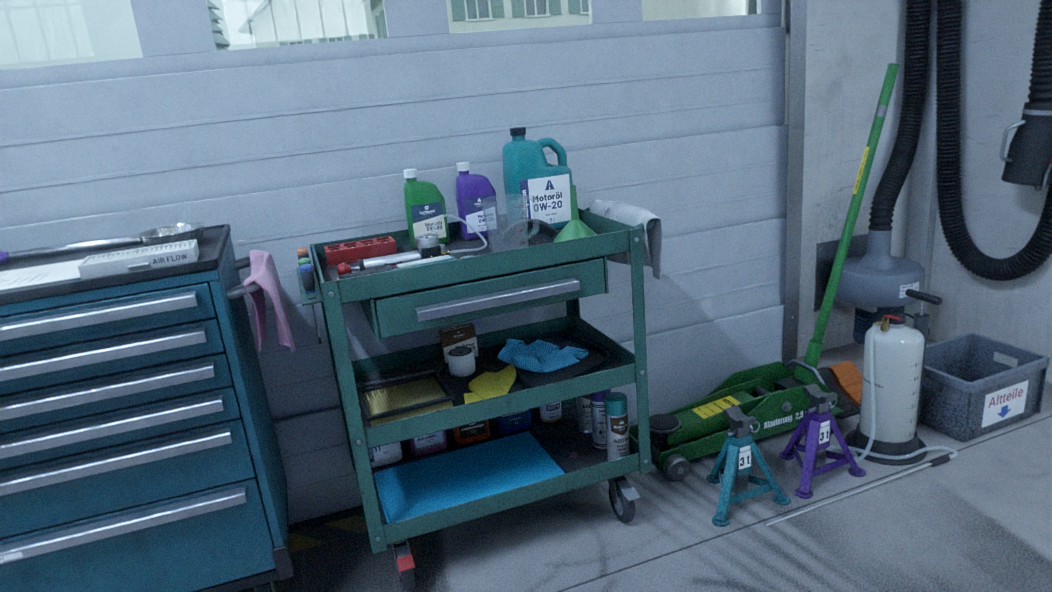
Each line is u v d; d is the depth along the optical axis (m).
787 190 2.428
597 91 2.164
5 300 1.268
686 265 2.394
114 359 1.365
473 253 1.804
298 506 2.096
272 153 1.878
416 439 2.051
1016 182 2.313
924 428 2.309
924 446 2.191
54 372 1.332
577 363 1.963
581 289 1.698
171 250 1.414
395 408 1.740
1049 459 2.065
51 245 1.726
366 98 1.928
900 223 2.967
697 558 1.803
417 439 2.052
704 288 2.447
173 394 1.423
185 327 1.397
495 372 1.954
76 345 1.334
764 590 1.669
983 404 2.181
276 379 1.996
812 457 2.018
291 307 1.959
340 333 1.512
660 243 1.832
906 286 2.597
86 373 1.353
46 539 1.385
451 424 1.671
